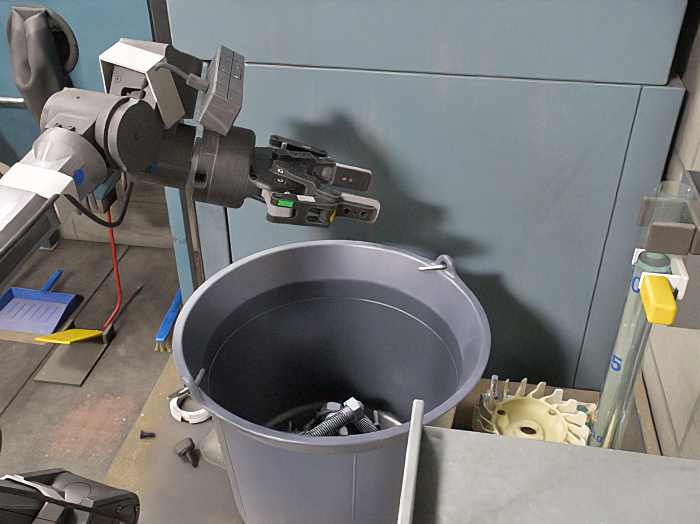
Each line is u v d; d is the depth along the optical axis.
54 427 2.138
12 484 0.583
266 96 0.890
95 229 2.920
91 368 2.330
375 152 0.907
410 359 0.883
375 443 0.641
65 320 2.538
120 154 0.570
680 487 0.243
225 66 0.645
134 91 0.640
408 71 0.845
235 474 0.748
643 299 0.315
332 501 0.697
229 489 0.854
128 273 2.774
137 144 0.588
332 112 0.887
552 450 0.255
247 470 0.714
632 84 0.815
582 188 0.889
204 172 0.649
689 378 0.738
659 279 0.315
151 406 0.963
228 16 0.844
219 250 1.032
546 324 1.008
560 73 0.818
